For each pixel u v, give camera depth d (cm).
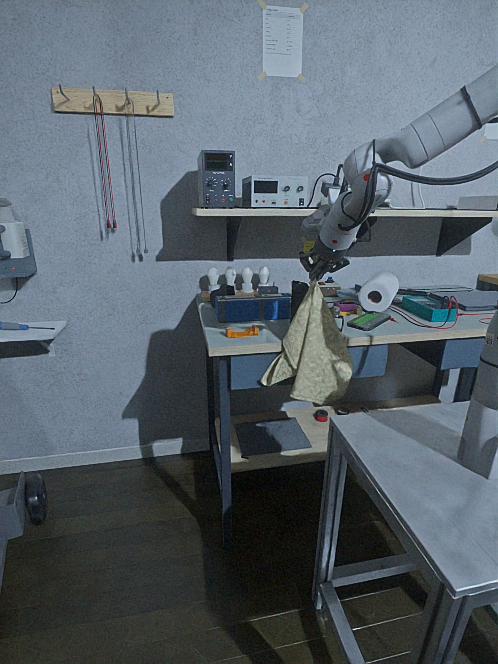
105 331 146.6
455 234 153.7
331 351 95.1
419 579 114.1
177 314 150.2
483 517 57.0
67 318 141.8
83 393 153.8
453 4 130.8
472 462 66.9
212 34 119.6
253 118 130.8
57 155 122.6
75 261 135.3
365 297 122.2
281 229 146.8
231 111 128.6
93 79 117.4
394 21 129.0
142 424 164.5
